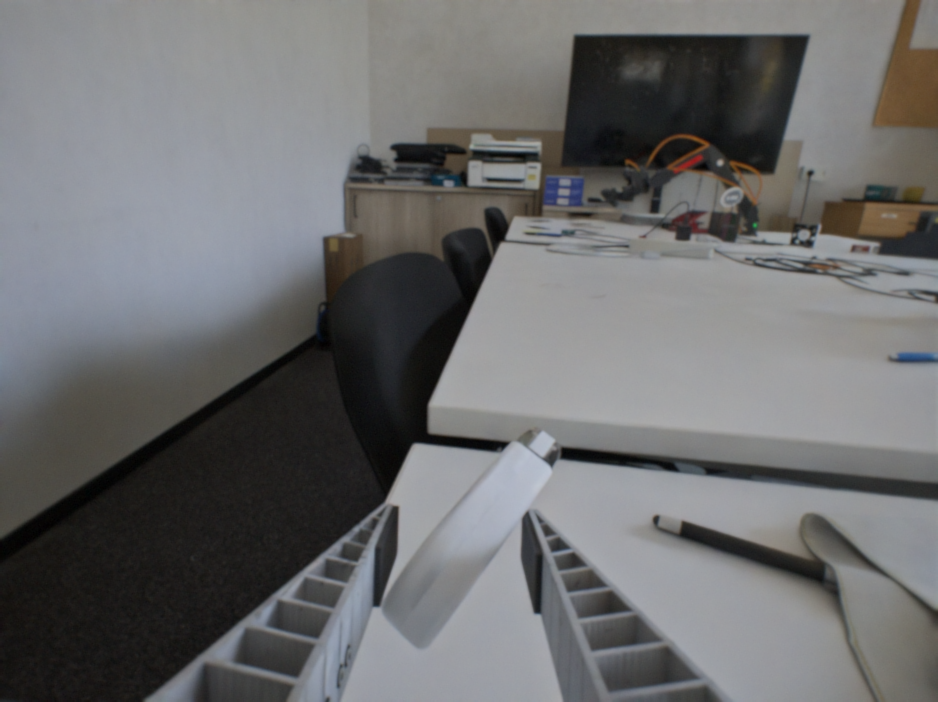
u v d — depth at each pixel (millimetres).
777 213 3080
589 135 2787
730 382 457
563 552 121
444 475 340
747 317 701
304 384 2256
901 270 1343
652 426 366
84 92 1280
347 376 385
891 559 256
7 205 1118
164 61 1536
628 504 316
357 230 3099
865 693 200
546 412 382
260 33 2023
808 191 3044
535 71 3087
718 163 2095
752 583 255
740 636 224
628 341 568
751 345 571
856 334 635
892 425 382
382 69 3231
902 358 529
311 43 2455
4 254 1121
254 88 2018
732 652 216
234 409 1989
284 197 2333
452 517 134
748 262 1269
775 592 250
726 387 444
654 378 459
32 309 1197
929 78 2755
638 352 531
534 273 985
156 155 1539
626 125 2736
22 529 1211
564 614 95
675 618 233
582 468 355
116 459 1489
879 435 365
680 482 342
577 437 376
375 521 141
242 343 2097
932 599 230
